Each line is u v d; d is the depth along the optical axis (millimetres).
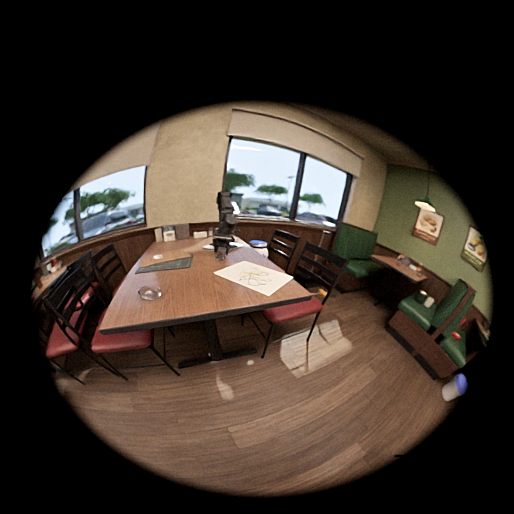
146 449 308
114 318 341
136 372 772
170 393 724
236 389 845
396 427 481
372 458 305
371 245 2199
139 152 447
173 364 917
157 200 916
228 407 726
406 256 1674
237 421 651
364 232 1953
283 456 450
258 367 1012
